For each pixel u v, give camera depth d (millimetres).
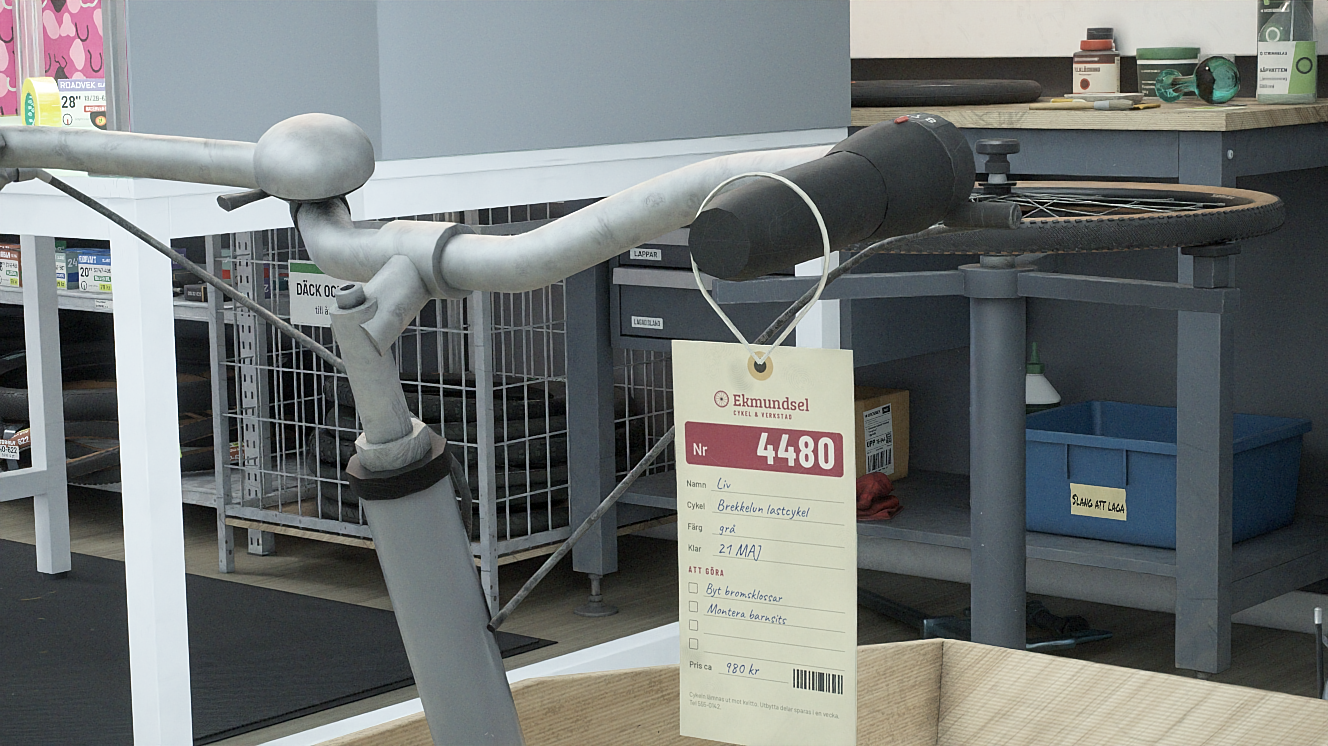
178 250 5604
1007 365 3216
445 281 1166
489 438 4549
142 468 2802
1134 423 4381
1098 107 3881
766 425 880
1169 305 3012
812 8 3620
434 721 1215
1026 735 2015
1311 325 4328
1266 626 4433
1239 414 4256
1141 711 1951
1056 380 4659
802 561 879
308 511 5070
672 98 3401
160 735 2837
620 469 4904
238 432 4978
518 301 5487
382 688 4126
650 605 4691
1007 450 3230
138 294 2772
